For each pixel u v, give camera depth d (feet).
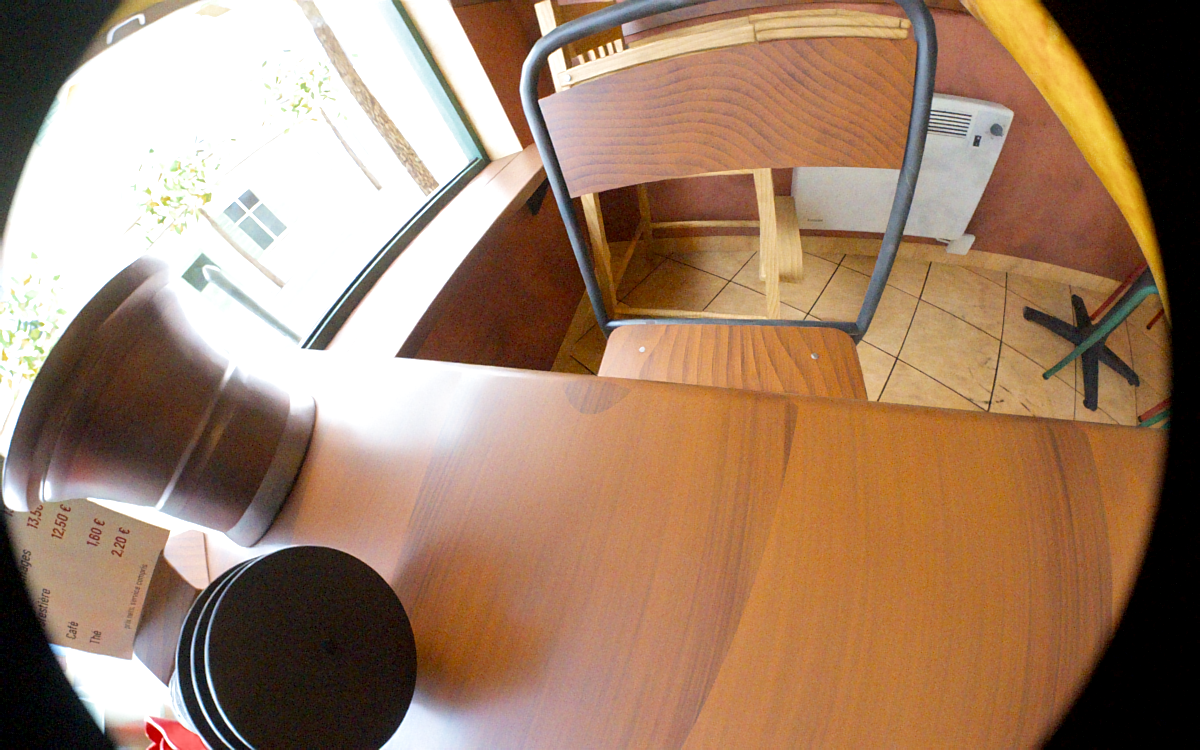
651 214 3.622
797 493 0.168
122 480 0.167
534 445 0.259
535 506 0.228
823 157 0.765
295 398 0.434
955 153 1.397
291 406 0.412
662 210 3.518
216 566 0.343
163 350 0.218
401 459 0.307
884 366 2.208
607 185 1.122
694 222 3.152
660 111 0.861
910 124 0.551
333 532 0.285
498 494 0.244
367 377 0.431
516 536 0.219
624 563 0.184
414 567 0.231
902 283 2.507
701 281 3.549
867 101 0.574
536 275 2.876
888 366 2.191
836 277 2.876
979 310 1.970
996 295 1.925
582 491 0.222
